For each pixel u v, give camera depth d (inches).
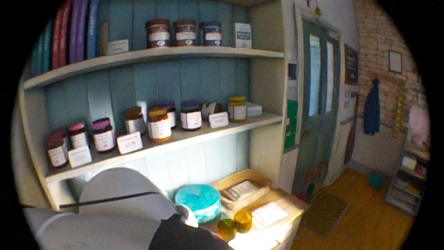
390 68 68.81
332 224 67.96
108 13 20.31
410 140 56.05
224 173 43.50
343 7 64.40
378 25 64.68
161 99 30.63
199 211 30.48
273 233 29.30
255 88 39.26
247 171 44.42
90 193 5.29
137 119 25.55
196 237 3.12
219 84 36.02
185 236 3.06
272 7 28.64
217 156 40.90
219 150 40.72
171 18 26.55
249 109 34.02
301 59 52.38
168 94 31.05
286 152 56.32
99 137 20.31
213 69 34.24
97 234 2.62
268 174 42.12
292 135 51.53
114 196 5.30
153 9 24.23
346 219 69.05
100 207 4.88
